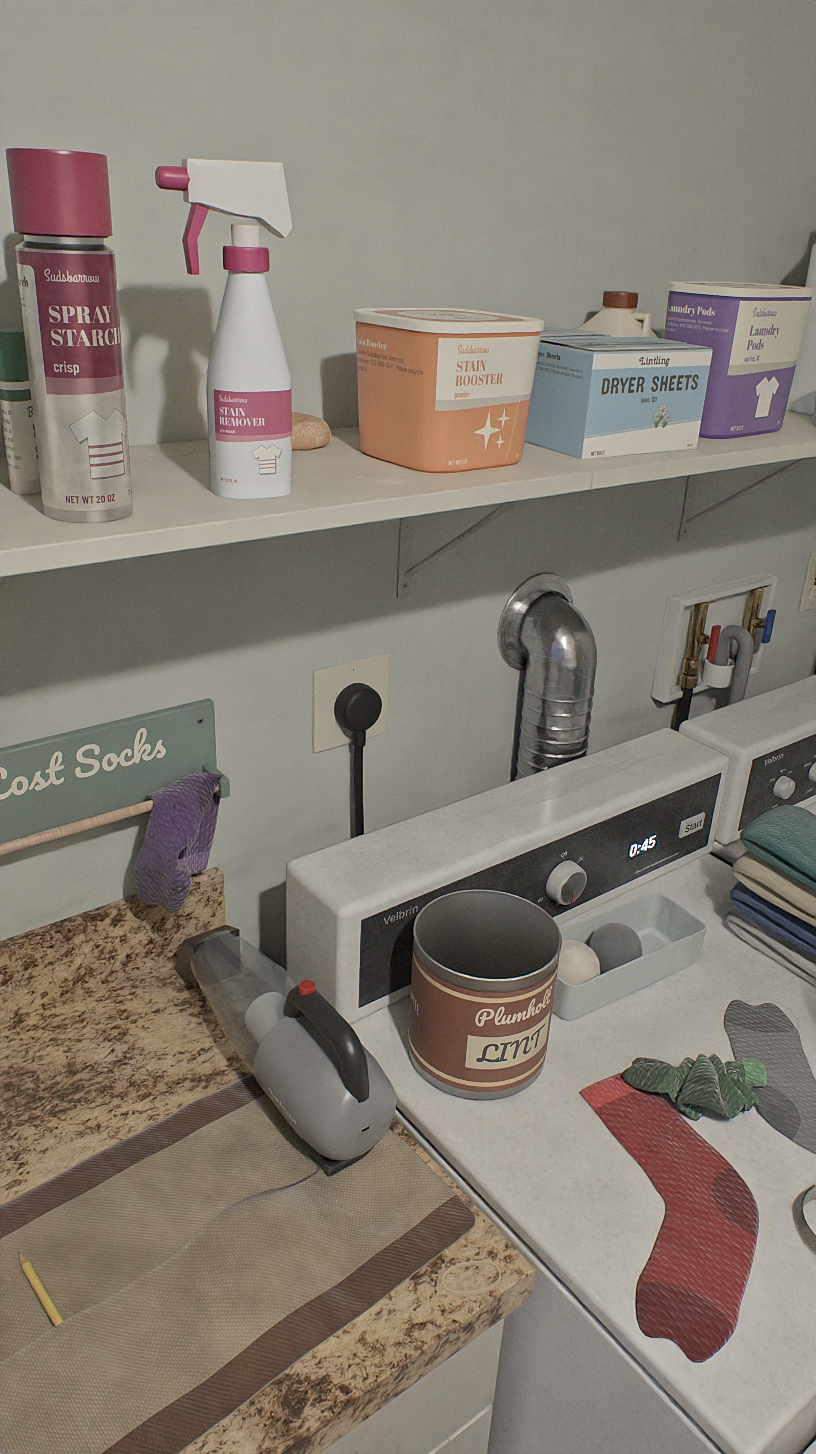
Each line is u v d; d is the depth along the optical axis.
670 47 1.270
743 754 1.529
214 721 1.214
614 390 1.069
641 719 1.767
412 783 1.479
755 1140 1.081
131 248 0.973
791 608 1.929
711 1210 0.994
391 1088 1.015
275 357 0.831
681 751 1.511
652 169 1.325
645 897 1.370
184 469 0.955
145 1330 0.864
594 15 1.187
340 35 1.018
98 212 0.701
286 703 1.287
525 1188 1.014
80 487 0.764
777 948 1.343
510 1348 1.051
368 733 1.383
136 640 1.128
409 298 1.177
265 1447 0.790
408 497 0.902
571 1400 0.982
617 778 1.427
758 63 1.368
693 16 1.274
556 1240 0.963
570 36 1.178
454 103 1.120
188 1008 1.222
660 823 1.449
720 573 1.748
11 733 1.080
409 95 1.085
